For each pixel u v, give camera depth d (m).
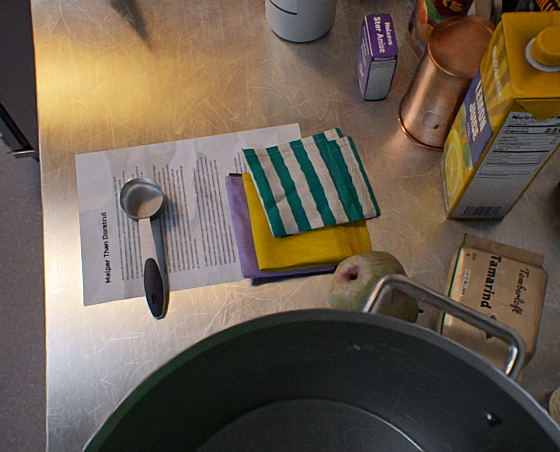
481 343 0.594
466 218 0.670
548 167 0.696
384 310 0.573
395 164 0.698
